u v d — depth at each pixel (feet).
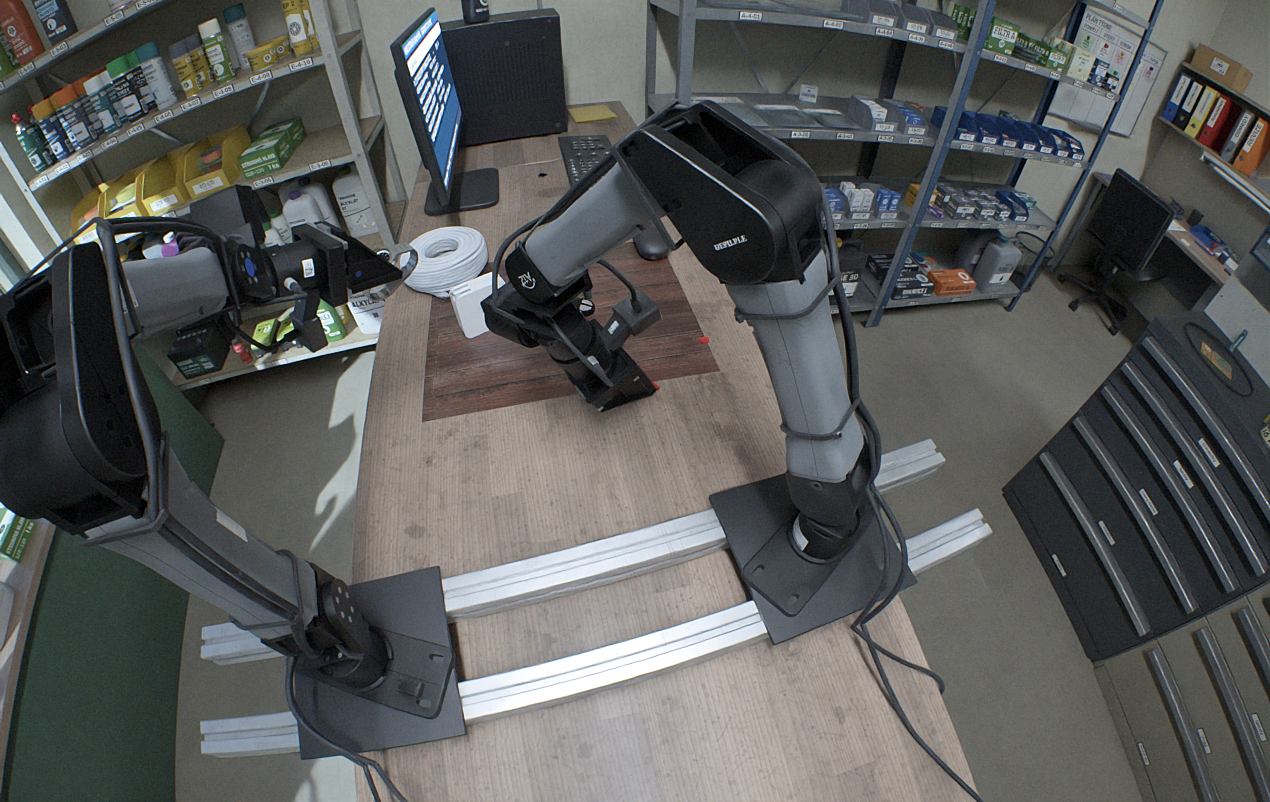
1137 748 3.297
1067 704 3.893
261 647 1.475
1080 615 4.305
